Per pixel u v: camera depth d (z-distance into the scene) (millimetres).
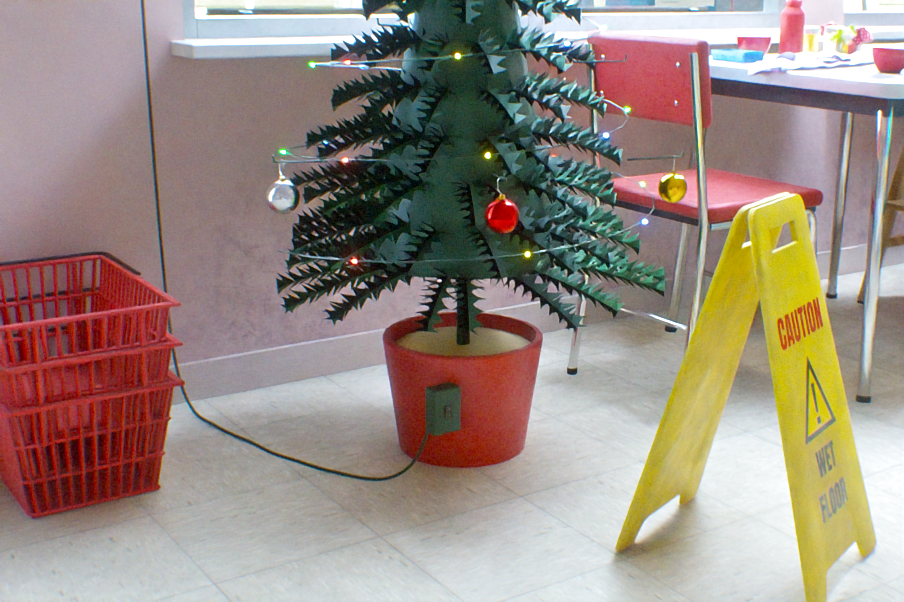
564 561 2044
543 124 2327
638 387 2898
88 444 2291
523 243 2309
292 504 2237
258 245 2778
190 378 2734
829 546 1956
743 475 2406
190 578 1963
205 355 2757
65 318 2077
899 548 2115
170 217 2643
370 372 2965
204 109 2639
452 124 2250
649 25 3384
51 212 2494
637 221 3445
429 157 2164
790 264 1960
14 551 2040
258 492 2285
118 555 2033
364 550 2068
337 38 2756
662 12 3657
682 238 3278
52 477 2150
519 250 2300
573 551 2080
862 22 3900
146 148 2582
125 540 2086
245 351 2813
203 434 2558
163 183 2619
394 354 2392
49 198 2486
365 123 2466
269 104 2725
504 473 2393
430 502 2257
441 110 2147
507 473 2393
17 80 2404
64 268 2532
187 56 2502
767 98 2998
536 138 2322
